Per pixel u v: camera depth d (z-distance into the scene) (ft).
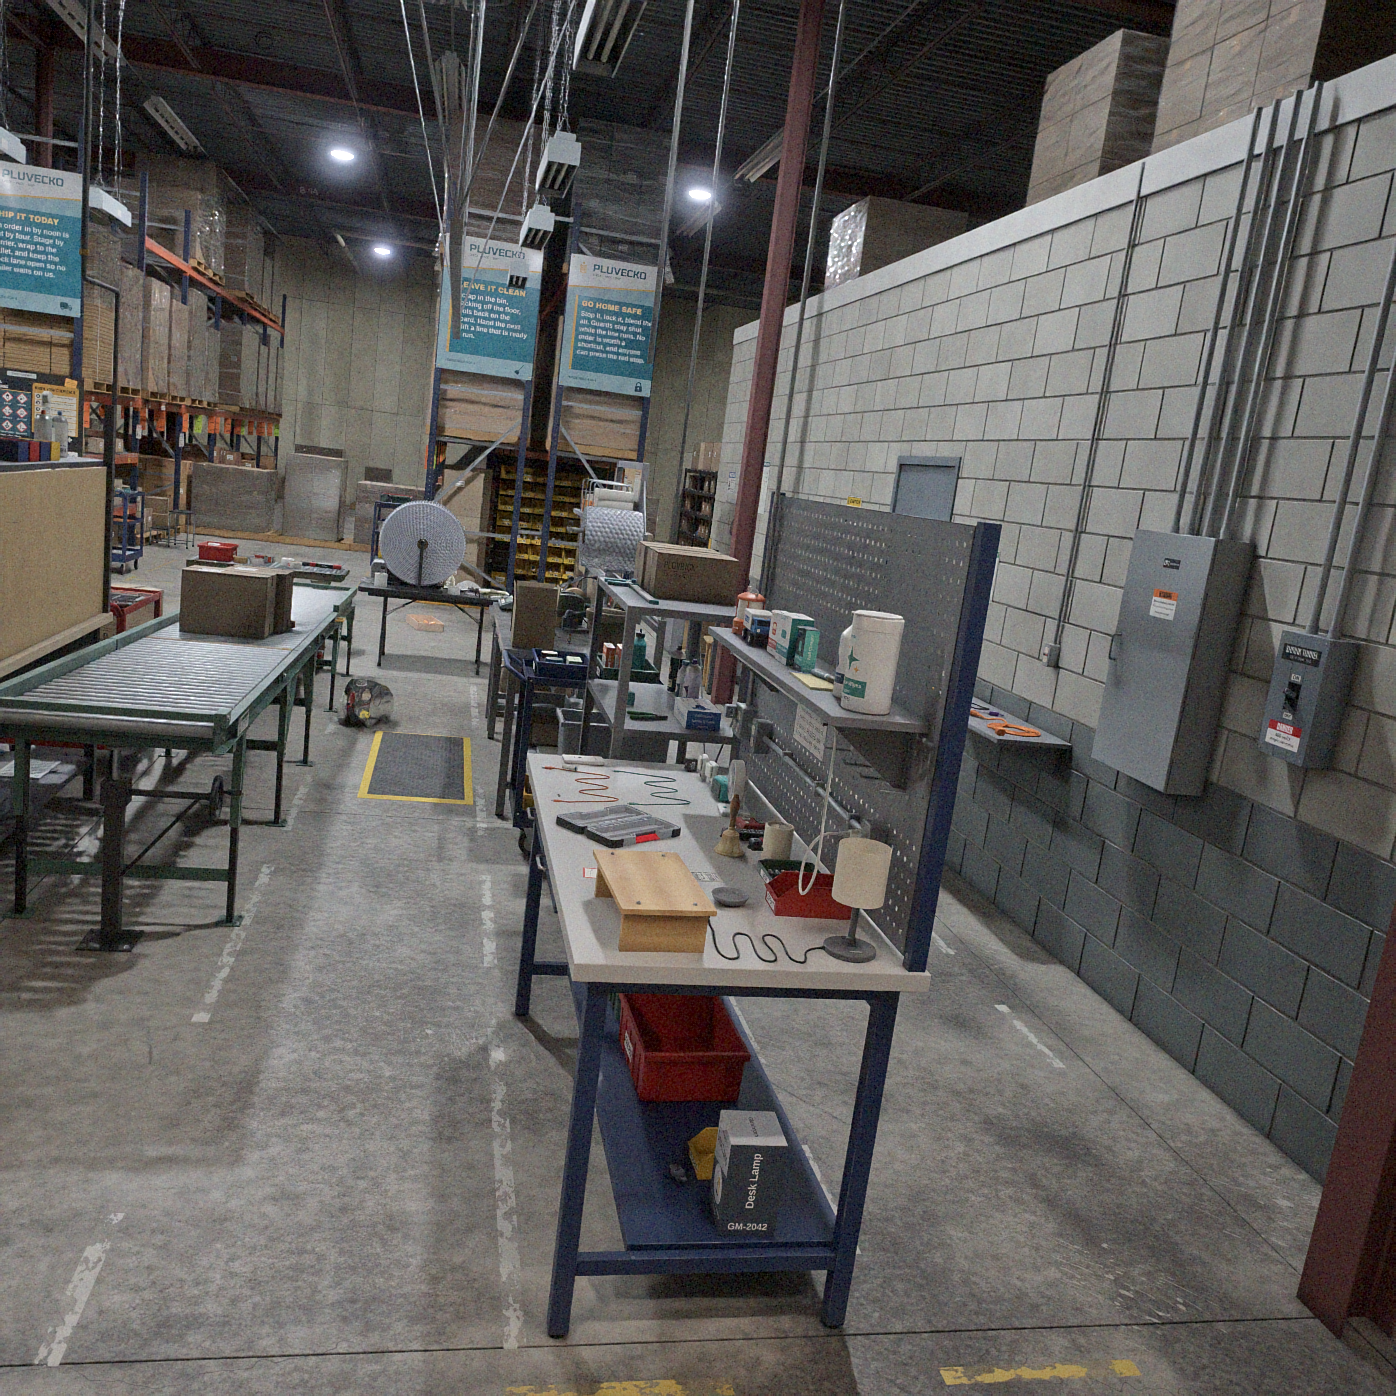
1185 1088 13.403
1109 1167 11.544
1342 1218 9.492
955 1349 8.776
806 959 8.113
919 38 37.942
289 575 21.065
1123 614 15.004
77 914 14.247
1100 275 17.241
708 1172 9.369
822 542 10.801
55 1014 11.888
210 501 59.935
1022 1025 14.510
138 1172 9.607
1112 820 15.787
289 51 47.268
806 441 31.104
